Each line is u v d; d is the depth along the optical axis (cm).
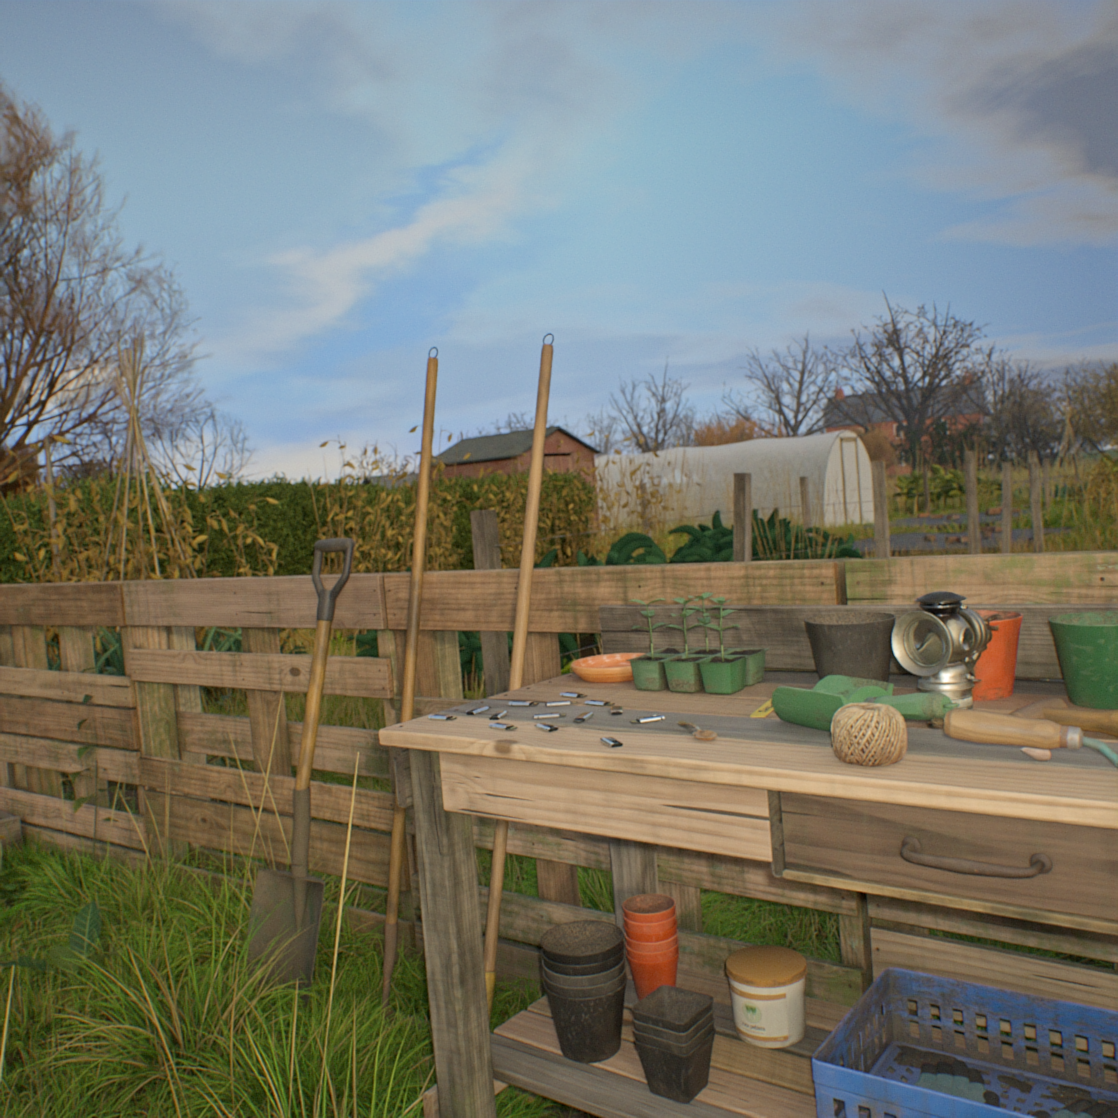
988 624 138.7
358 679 258.6
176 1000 231.6
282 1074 207.1
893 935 181.7
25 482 3100.3
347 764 280.9
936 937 178.3
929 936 178.9
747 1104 149.6
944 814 111.3
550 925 228.4
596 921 173.1
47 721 353.8
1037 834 105.8
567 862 223.9
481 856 335.4
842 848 118.5
